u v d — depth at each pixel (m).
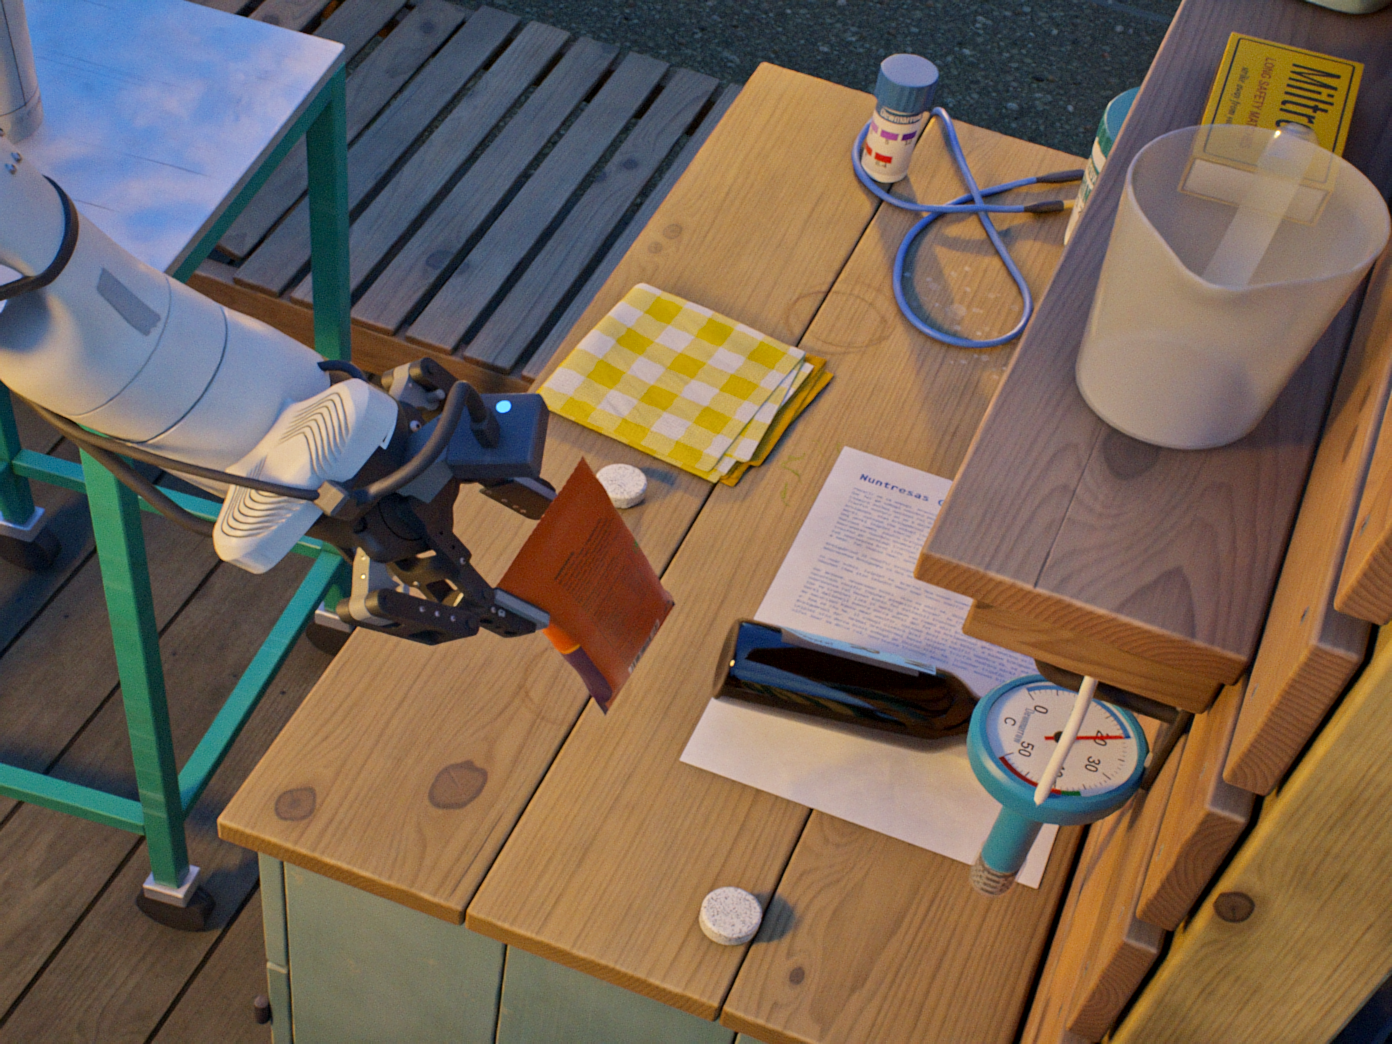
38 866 2.035
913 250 1.500
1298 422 0.862
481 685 1.183
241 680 1.971
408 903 1.097
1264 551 0.808
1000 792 0.942
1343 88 0.992
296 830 1.103
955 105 3.098
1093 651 0.840
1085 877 1.107
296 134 1.567
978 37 3.227
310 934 1.198
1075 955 0.980
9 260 0.709
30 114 1.472
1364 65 1.050
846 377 1.398
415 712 1.165
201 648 2.236
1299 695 0.684
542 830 1.121
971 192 1.543
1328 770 0.700
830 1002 1.071
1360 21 1.077
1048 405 0.852
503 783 1.139
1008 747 0.950
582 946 1.076
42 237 0.714
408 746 1.148
